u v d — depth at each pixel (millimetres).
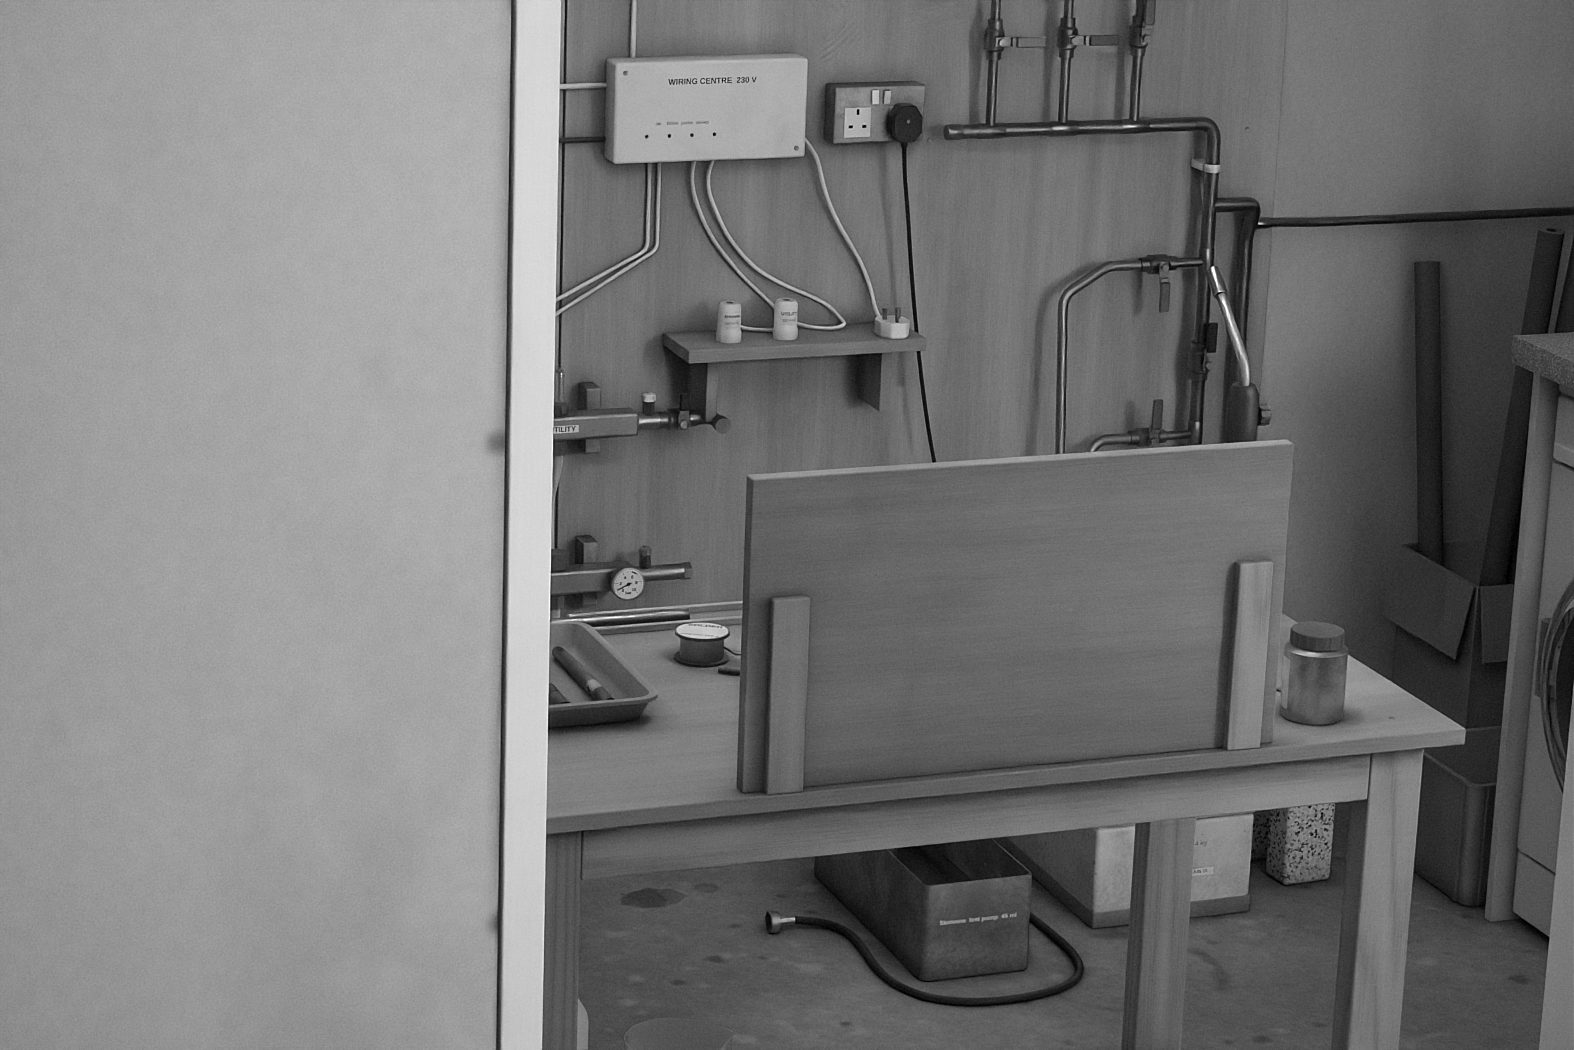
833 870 5810
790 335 5767
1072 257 5996
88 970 2361
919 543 3751
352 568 2350
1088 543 3817
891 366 5838
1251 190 6074
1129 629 3860
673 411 5755
